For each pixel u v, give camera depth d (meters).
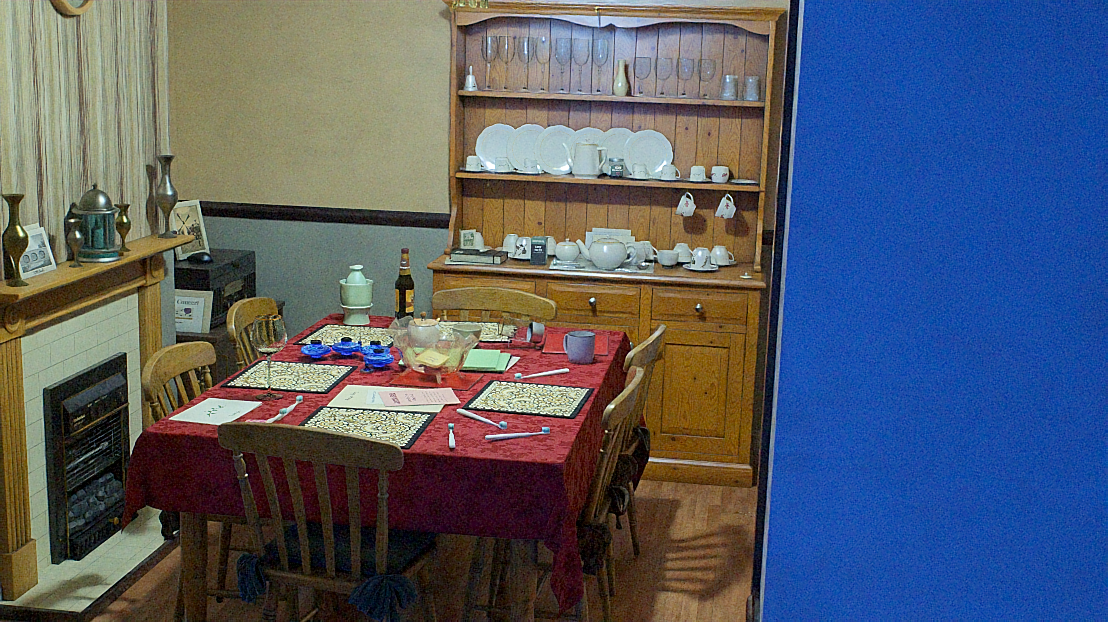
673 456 5.385
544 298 4.805
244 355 4.381
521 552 3.300
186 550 3.439
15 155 3.943
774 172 5.553
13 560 3.969
